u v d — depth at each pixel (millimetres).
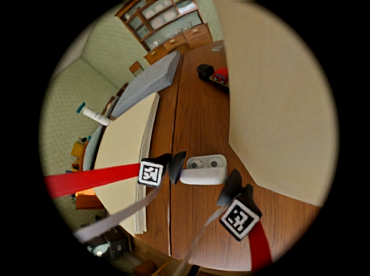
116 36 855
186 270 363
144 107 251
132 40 1069
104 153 298
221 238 77
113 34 785
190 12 660
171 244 95
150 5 471
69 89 820
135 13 494
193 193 124
